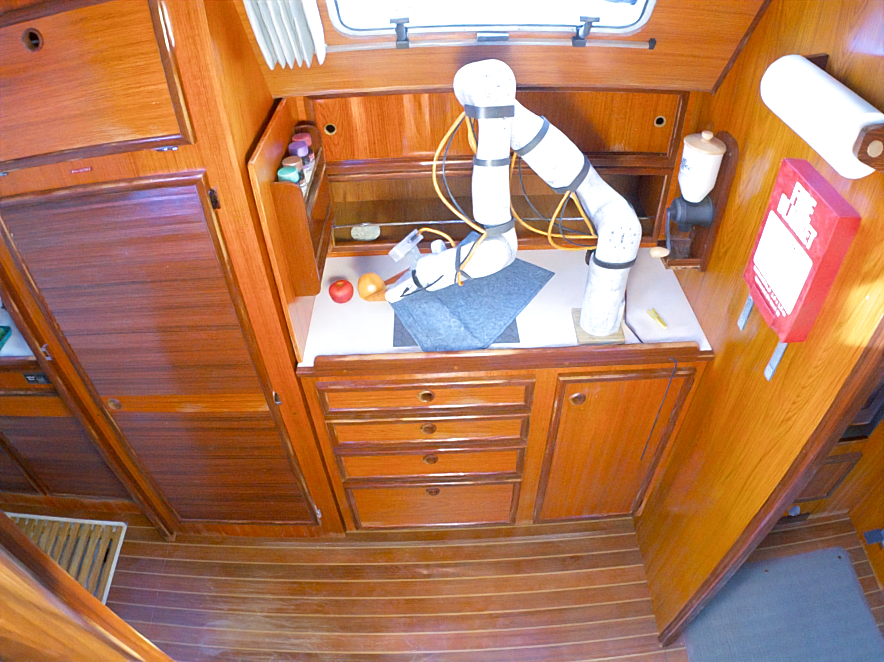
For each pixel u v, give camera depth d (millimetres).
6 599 377
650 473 1697
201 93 923
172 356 1337
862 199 782
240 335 1295
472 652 1685
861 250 796
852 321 829
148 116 930
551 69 1202
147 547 1938
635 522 1968
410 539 1981
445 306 1456
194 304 1232
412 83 1237
